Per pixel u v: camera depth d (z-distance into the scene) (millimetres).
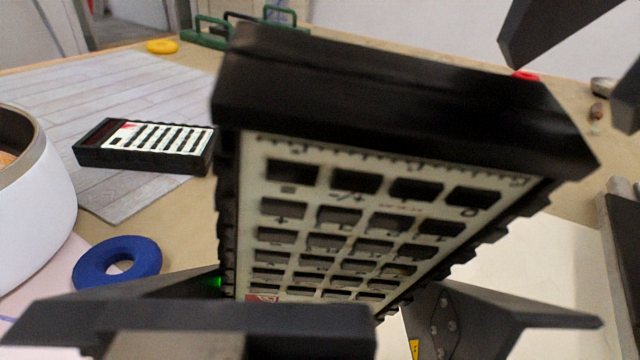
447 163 71
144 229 332
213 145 67
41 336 64
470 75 79
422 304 129
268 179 74
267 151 69
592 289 322
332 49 73
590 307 305
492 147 64
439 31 2131
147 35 3993
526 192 80
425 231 92
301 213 85
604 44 1800
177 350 58
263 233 94
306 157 70
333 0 2348
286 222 92
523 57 104
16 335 64
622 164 532
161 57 743
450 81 75
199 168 396
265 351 64
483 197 78
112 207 348
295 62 66
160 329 61
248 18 855
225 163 68
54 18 1912
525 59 105
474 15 2004
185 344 59
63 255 299
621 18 1724
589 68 1877
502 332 76
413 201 83
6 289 253
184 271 126
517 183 76
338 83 65
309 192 80
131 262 300
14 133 323
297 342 63
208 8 2687
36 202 259
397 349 256
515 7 100
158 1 4021
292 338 62
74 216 310
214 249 320
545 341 274
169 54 764
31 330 65
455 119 66
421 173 74
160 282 97
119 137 406
